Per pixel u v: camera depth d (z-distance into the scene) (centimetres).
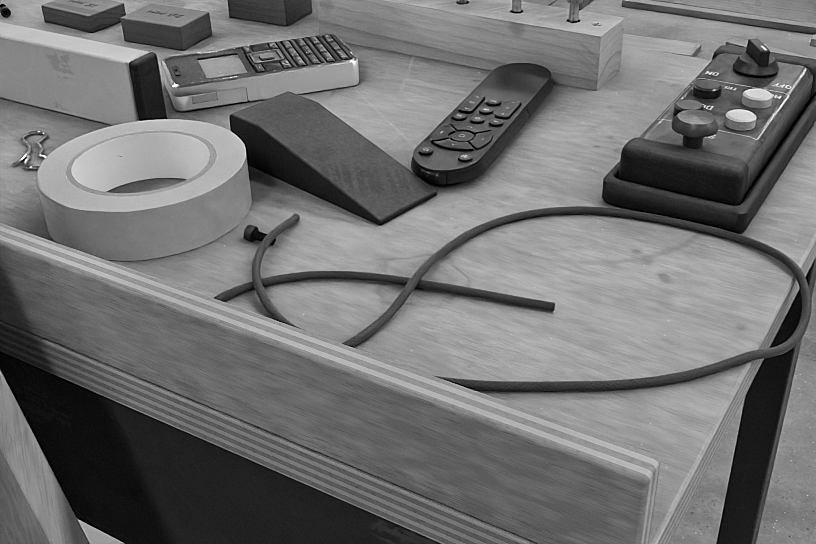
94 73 67.7
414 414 37.3
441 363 46.5
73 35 85.2
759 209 57.6
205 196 54.6
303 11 87.1
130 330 44.5
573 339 47.8
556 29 71.7
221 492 51.8
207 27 83.4
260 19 86.5
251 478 49.7
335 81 73.6
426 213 58.2
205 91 70.7
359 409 38.9
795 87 63.7
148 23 81.5
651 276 52.1
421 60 78.3
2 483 47.1
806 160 62.5
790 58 67.1
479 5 76.5
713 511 151.7
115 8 86.8
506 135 64.1
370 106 71.2
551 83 71.1
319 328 49.0
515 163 63.2
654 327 48.4
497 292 50.4
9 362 57.0
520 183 61.0
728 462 160.3
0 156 66.0
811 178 60.5
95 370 47.7
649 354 46.6
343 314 50.0
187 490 53.5
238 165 57.1
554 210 57.3
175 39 81.1
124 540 60.1
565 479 34.8
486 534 38.4
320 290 51.8
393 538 45.9
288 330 40.4
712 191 55.2
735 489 88.9
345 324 49.3
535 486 35.8
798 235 55.1
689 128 55.4
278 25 85.9
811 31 267.5
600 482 34.0
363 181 59.1
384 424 38.5
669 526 38.7
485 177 61.7
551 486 35.4
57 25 87.4
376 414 38.5
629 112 69.2
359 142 61.7
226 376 42.4
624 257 53.7
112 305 44.3
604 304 50.1
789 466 159.2
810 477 157.1
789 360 80.0
